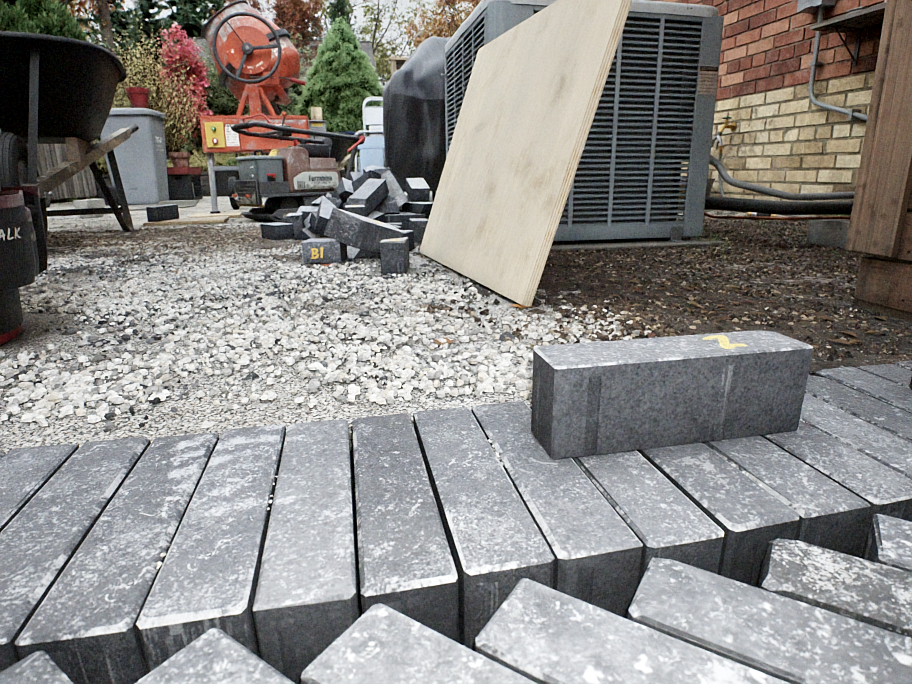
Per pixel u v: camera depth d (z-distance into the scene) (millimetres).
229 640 267
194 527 356
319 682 244
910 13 797
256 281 1218
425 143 3724
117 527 357
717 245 1752
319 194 3017
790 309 921
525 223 1026
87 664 277
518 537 343
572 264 1389
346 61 9458
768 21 3088
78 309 988
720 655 260
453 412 529
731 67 3421
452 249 1379
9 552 330
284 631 296
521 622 277
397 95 3596
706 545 346
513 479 414
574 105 948
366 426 503
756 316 882
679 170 1734
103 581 308
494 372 642
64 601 292
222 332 837
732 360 443
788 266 1358
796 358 455
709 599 290
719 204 1826
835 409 523
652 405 440
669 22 1617
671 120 1705
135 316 959
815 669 246
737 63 3366
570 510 371
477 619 324
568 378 418
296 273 1320
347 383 637
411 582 309
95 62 1864
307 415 552
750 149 3324
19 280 741
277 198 3004
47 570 315
